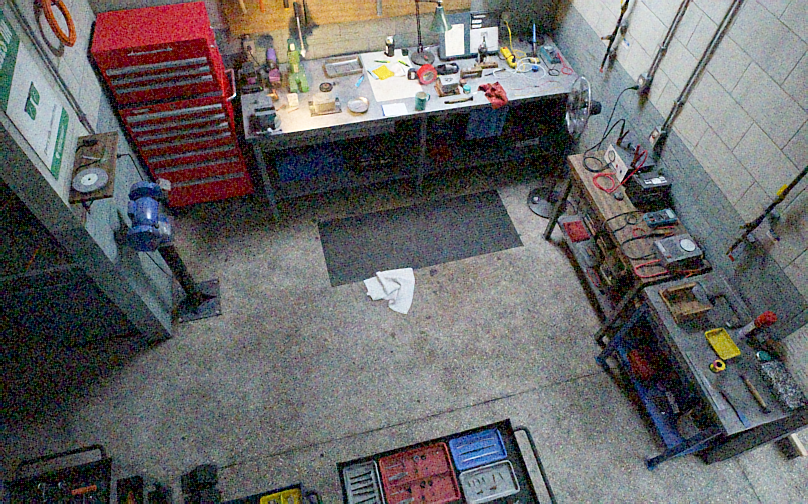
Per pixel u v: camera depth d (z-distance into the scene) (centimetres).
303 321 351.6
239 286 365.3
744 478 302.4
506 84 363.1
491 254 388.9
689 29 267.4
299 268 375.7
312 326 349.7
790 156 225.3
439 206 413.2
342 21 352.2
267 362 333.9
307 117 335.8
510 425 232.8
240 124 387.0
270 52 337.0
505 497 219.2
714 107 261.9
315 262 379.2
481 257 387.0
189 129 331.9
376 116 338.7
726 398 235.9
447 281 374.0
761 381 242.5
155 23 297.9
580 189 330.8
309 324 350.5
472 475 222.3
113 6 306.8
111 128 301.9
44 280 270.8
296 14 323.6
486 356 341.9
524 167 442.1
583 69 372.2
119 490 244.9
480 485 220.1
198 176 368.2
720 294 268.2
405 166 410.0
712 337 254.6
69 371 325.1
